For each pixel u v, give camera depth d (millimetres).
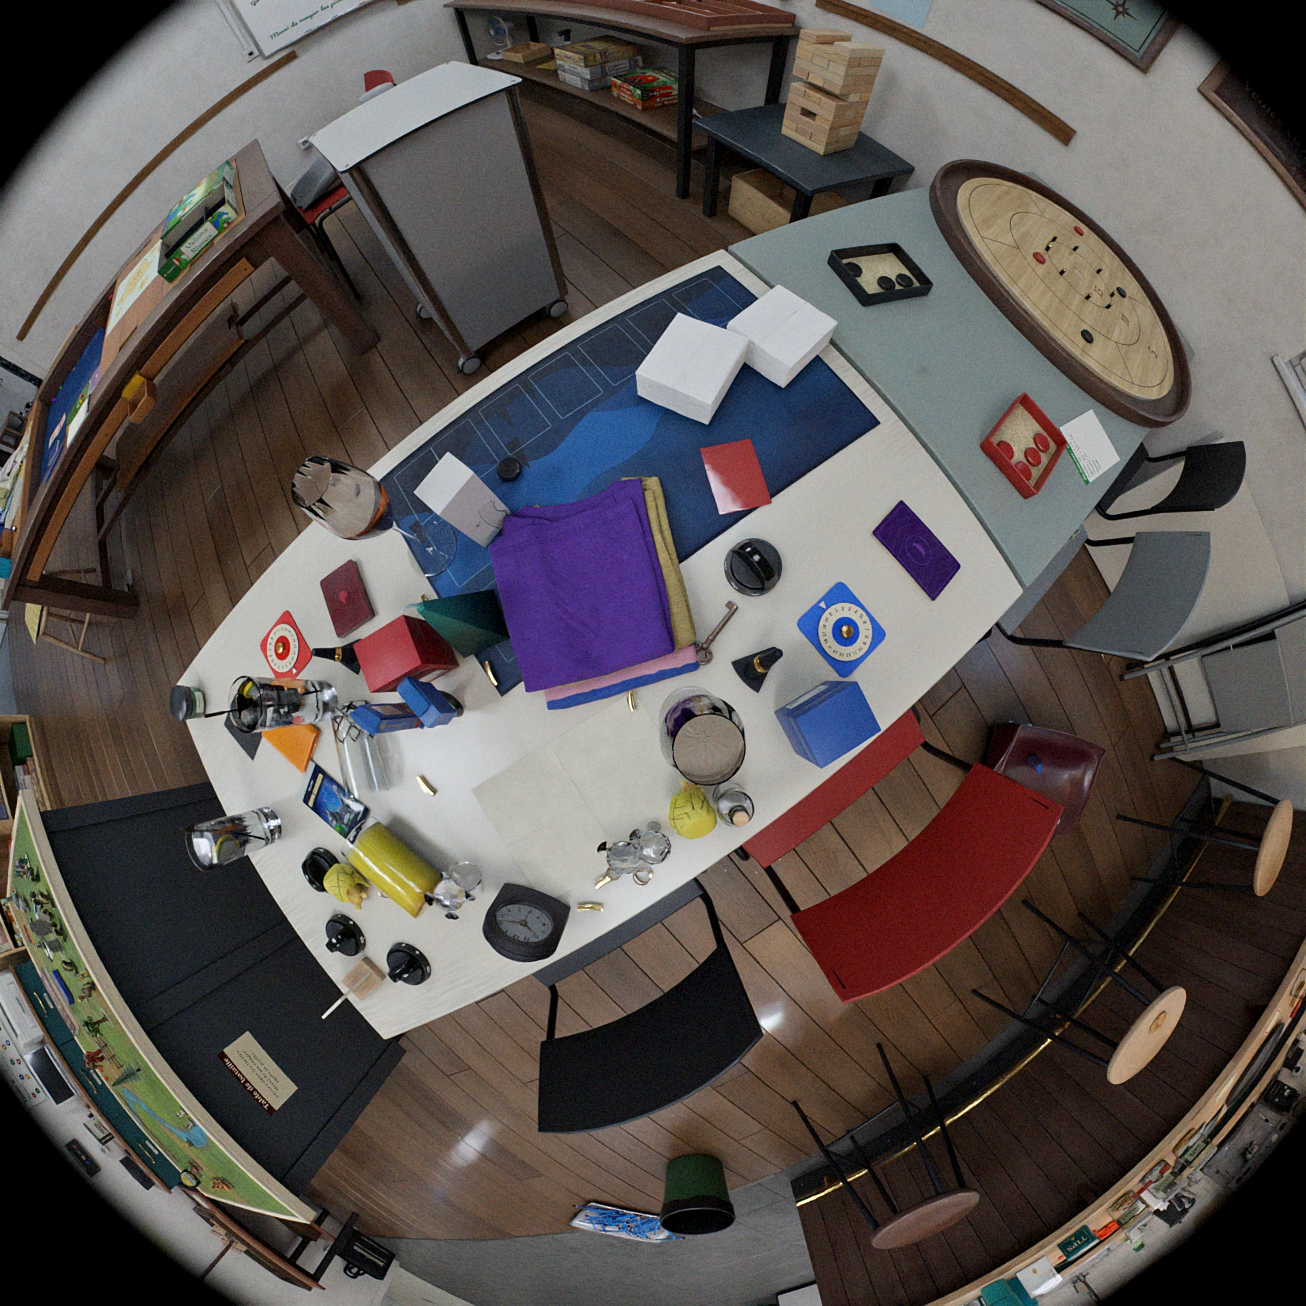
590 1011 1205
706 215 1452
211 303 758
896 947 518
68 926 341
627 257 1433
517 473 575
